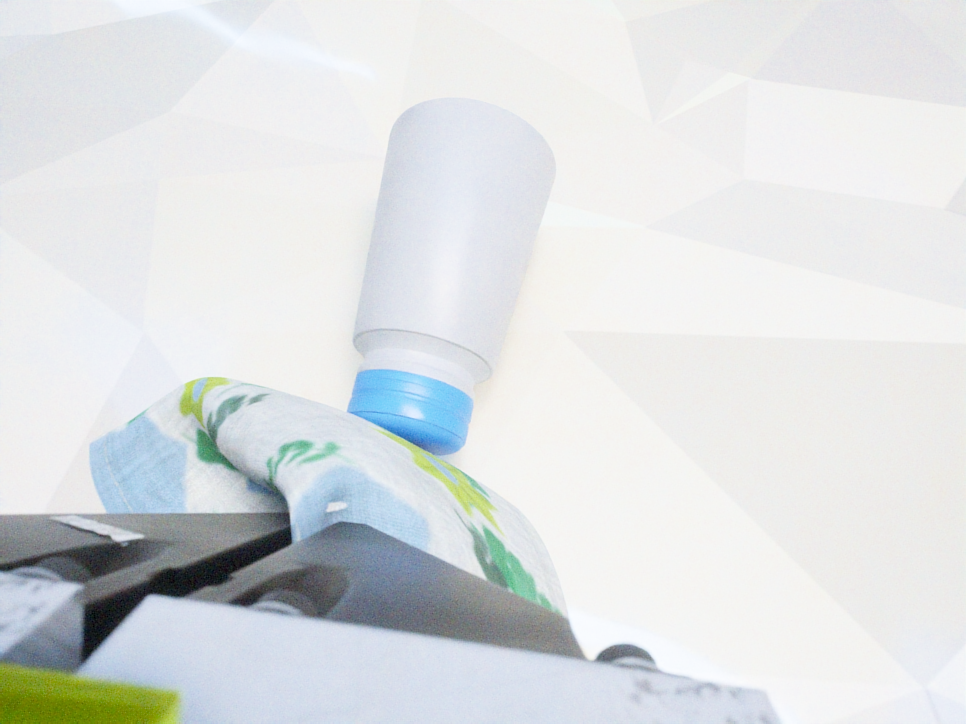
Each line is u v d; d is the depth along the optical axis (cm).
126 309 25.7
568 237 28.0
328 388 24.1
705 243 28.0
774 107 32.5
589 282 26.8
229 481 21.9
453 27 35.4
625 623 20.1
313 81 32.9
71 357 24.5
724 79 33.6
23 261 26.8
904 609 20.5
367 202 28.8
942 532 21.7
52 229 27.7
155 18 35.3
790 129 31.7
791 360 25.0
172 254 27.1
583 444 23.1
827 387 24.5
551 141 31.0
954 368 25.0
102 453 21.8
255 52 34.0
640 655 5.3
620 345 25.2
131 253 27.1
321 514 10.3
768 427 23.6
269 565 6.8
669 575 20.9
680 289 26.7
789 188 29.7
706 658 19.6
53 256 26.9
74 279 26.4
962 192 29.7
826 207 29.1
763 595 20.6
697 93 33.0
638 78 33.5
